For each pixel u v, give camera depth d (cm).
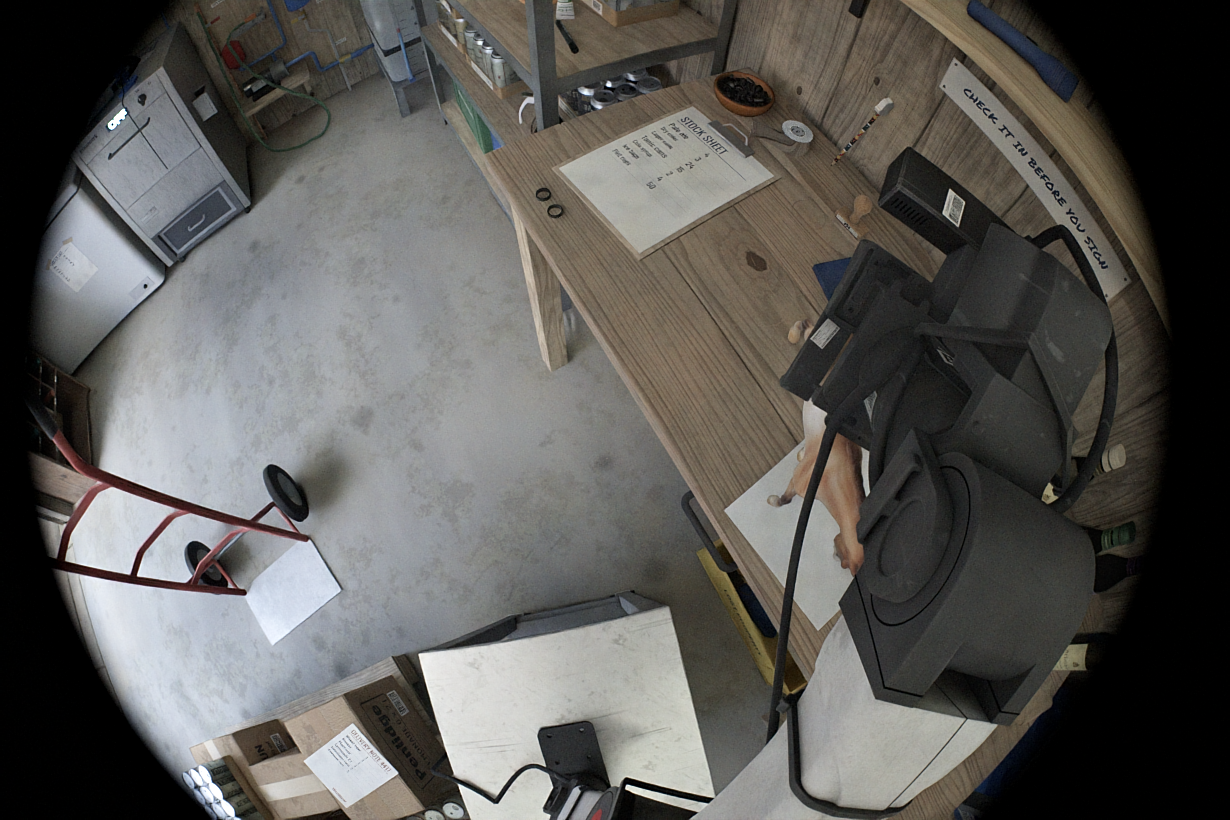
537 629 117.5
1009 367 13.0
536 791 51.6
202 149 141.2
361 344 166.0
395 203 186.4
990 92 49.7
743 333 73.1
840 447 33.4
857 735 10.7
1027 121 46.4
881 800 10.6
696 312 74.1
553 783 51.4
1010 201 57.6
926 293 23.8
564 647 58.9
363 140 199.9
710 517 66.5
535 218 79.4
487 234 180.7
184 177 144.5
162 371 162.0
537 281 114.3
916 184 20.5
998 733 50.1
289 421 156.5
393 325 168.4
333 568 140.9
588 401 160.3
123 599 127.7
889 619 12.0
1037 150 47.4
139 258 152.5
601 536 146.8
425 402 159.5
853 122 81.1
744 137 86.8
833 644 14.5
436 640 135.1
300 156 198.6
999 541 9.8
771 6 79.3
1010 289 13.6
